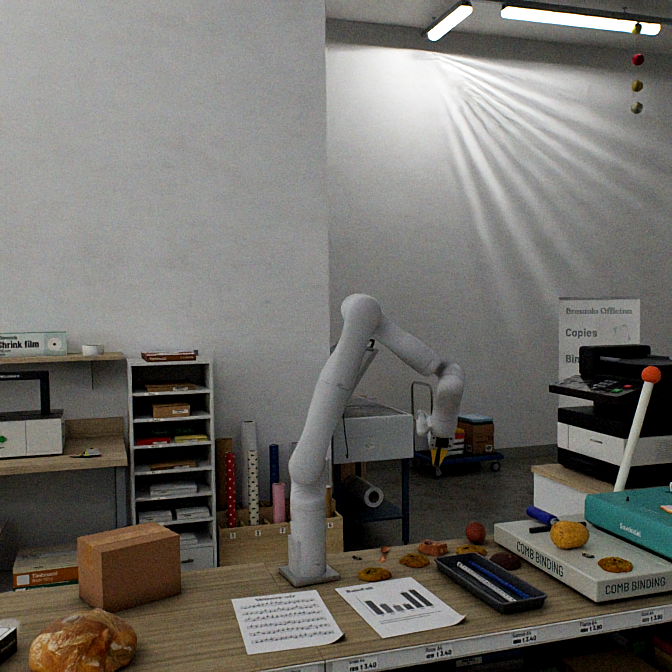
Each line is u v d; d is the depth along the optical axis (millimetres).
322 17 4364
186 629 1659
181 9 4124
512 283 7525
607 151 7789
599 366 3001
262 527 4097
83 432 4051
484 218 7399
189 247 4195
